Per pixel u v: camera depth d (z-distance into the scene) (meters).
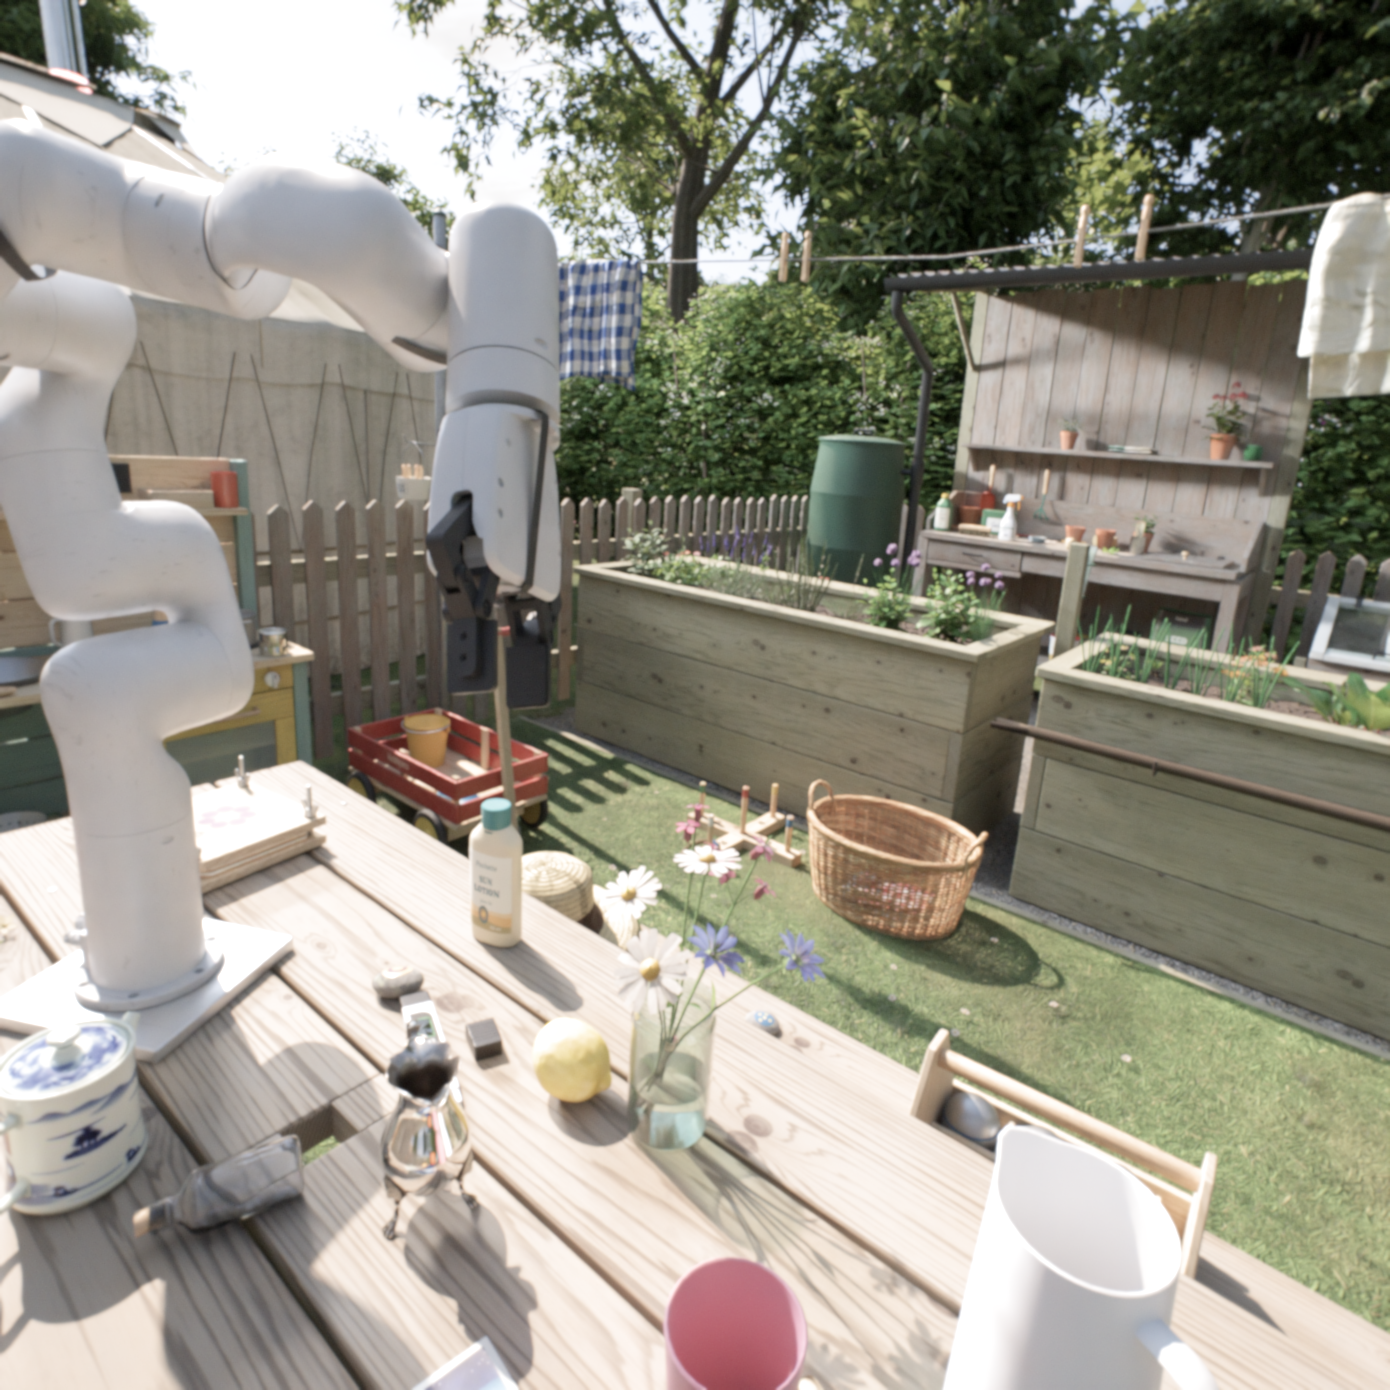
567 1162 0.664
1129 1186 0.470
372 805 1.251
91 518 0.720
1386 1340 0.885
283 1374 0.504
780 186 10.652
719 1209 0.632
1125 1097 1.846
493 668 0.503
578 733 3.855
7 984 0.818
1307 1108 1.854
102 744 0.720
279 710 2.623
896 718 2.839
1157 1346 0.396
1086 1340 0.408
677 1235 0.609
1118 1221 0.478
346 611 3.157
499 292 0.544
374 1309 0.544
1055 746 2.517
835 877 2.473
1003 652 2.853
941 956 2.327
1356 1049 2.061
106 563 0.724
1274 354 4.082
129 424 3.502
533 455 0.554
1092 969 2.312
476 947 0.931
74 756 0.725
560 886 1.417
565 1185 0.643
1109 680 2.401
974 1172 0.681
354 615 3.186
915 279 4.220
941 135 8.221
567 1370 0.516
